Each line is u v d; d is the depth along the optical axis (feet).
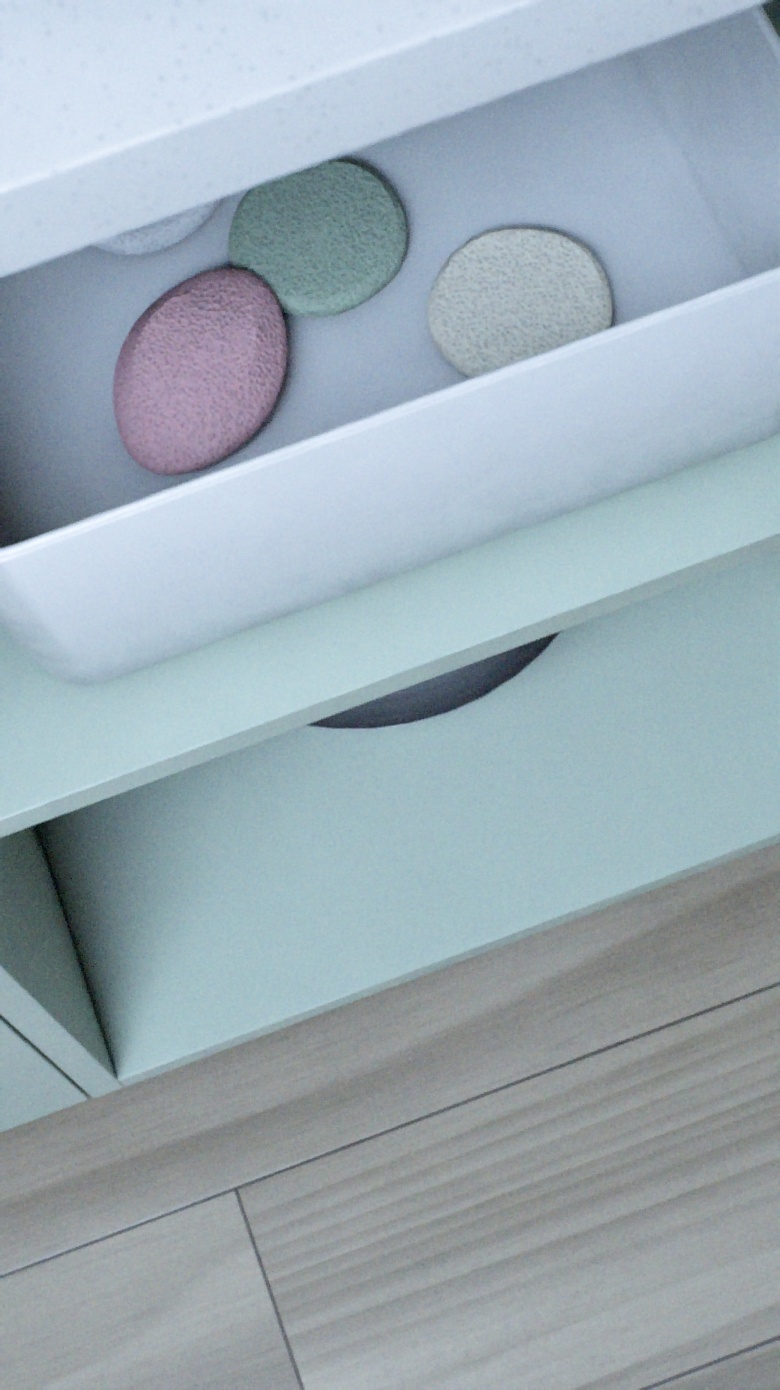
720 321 2.502
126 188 1.590
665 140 3.063
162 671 2.859
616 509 2.878
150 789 4.126
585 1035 4.264
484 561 2.870
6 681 2.876
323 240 3.013
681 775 4.031
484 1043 4.279
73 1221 4.233
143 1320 4.152
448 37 1.563
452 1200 4.175
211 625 2.793
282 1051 4.313
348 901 4.007
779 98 2.617
